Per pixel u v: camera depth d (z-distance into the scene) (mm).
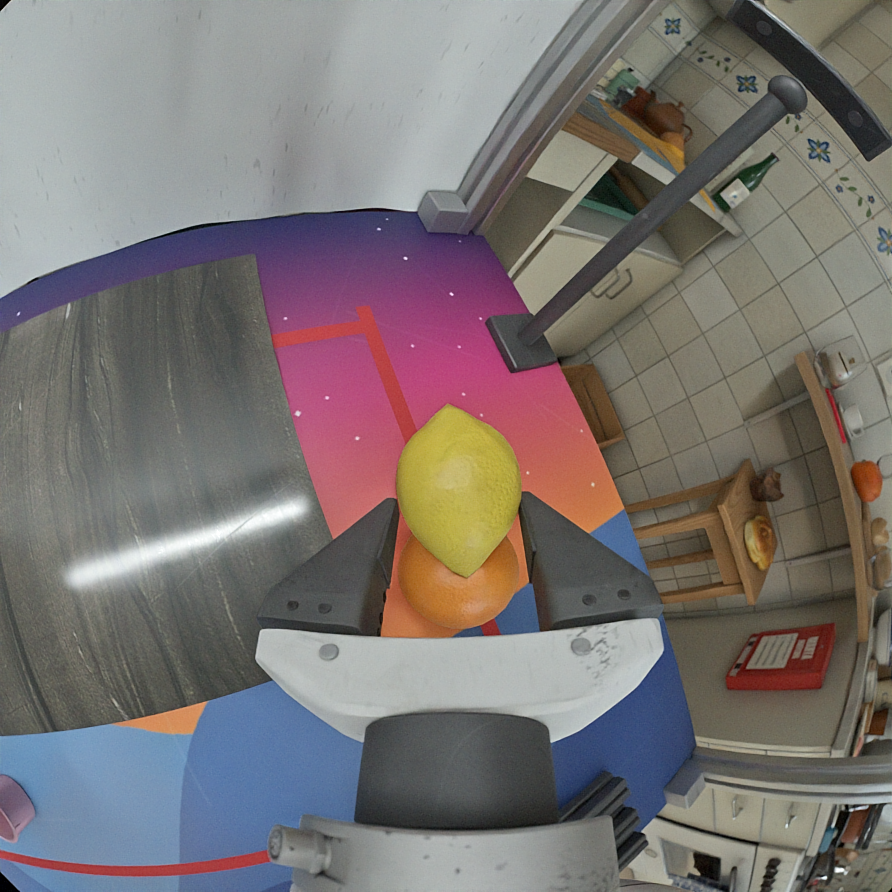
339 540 145
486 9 151
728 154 138
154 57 88
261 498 220
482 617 195
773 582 821
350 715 76
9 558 113
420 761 60
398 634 229
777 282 677
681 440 1081
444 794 52
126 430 189
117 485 176
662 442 1147
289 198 290
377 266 328
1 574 105
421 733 66
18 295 154
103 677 127
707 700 631
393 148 286
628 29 148
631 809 210
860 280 457
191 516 196
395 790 55
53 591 128
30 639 104
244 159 221
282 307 273
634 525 1313
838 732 252
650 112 630
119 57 68
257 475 224
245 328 251
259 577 203
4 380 138
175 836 95
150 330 215
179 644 164
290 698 184
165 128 150
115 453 181
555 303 302
